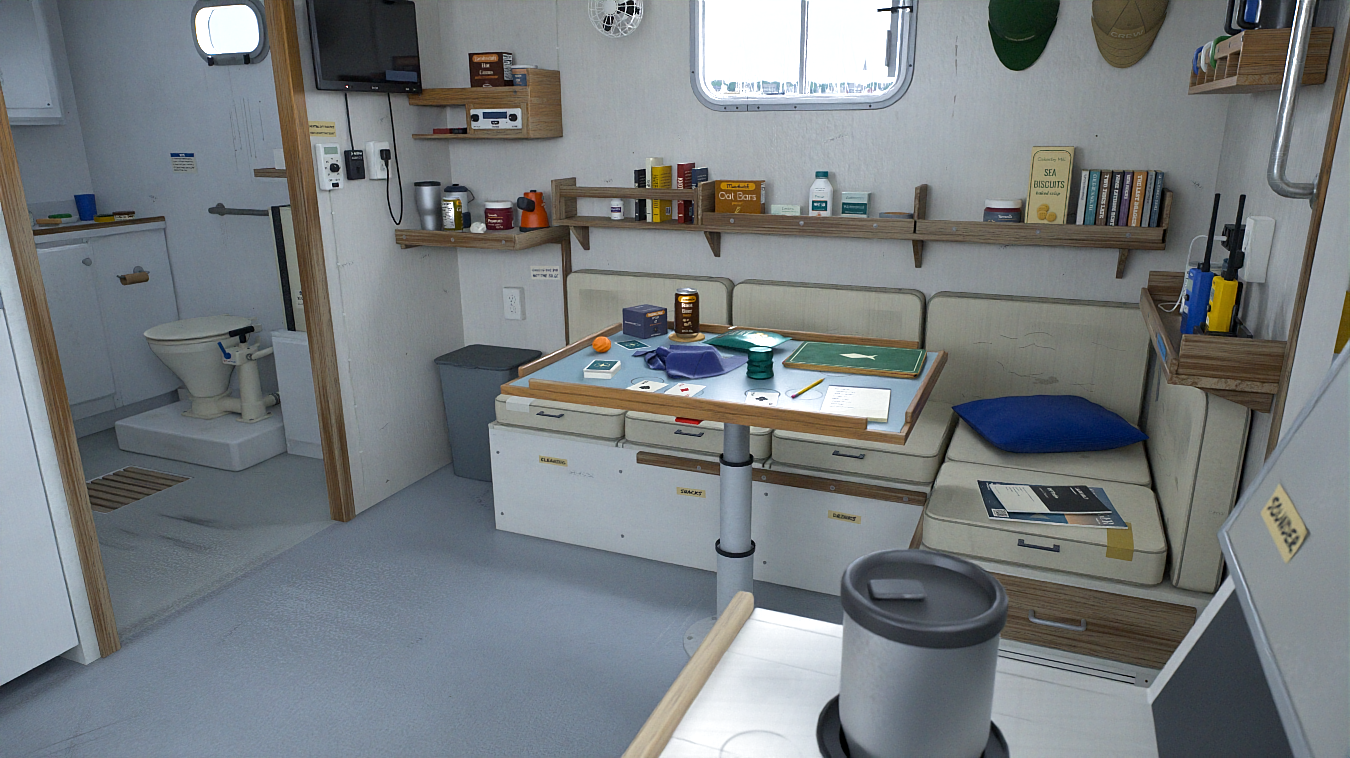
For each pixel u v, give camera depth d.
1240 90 1.777
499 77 2.982
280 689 2.075
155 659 2.196
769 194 2.829
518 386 1.912
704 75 2.821
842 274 2.806
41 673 2.144
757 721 0.533
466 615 2.380
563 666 2.154
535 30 2.994
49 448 2.040
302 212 2.659
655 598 2.457
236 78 3.552
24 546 2.014
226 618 2.376
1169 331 1.835
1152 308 1.921
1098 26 2.344
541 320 3.292
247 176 3.667
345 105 2.763
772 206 2.764
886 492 2.298
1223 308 1.601
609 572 2.601
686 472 2.547
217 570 2.632
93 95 3.890
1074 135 2.450
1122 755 0.502
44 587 2.064
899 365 2.005
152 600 2.469
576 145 3.047
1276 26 1.464
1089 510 1.895
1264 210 1.756
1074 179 2.479
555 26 2.962
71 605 2.131
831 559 2.440
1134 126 2.389
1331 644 0.337
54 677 2.128
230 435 3.415
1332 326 1.399
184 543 2.803
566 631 2.302
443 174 3.235
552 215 3.156
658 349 2.082
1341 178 1.344
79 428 3.755
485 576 2.584
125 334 3.817
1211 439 1.662
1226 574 1.731
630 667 2.148
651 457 2.549
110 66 3.804
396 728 1.938
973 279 2.655
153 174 3.875
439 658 2.190
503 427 2.757
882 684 0.465
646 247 3.046
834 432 1.649
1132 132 2.395
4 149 1.877
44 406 2.020
